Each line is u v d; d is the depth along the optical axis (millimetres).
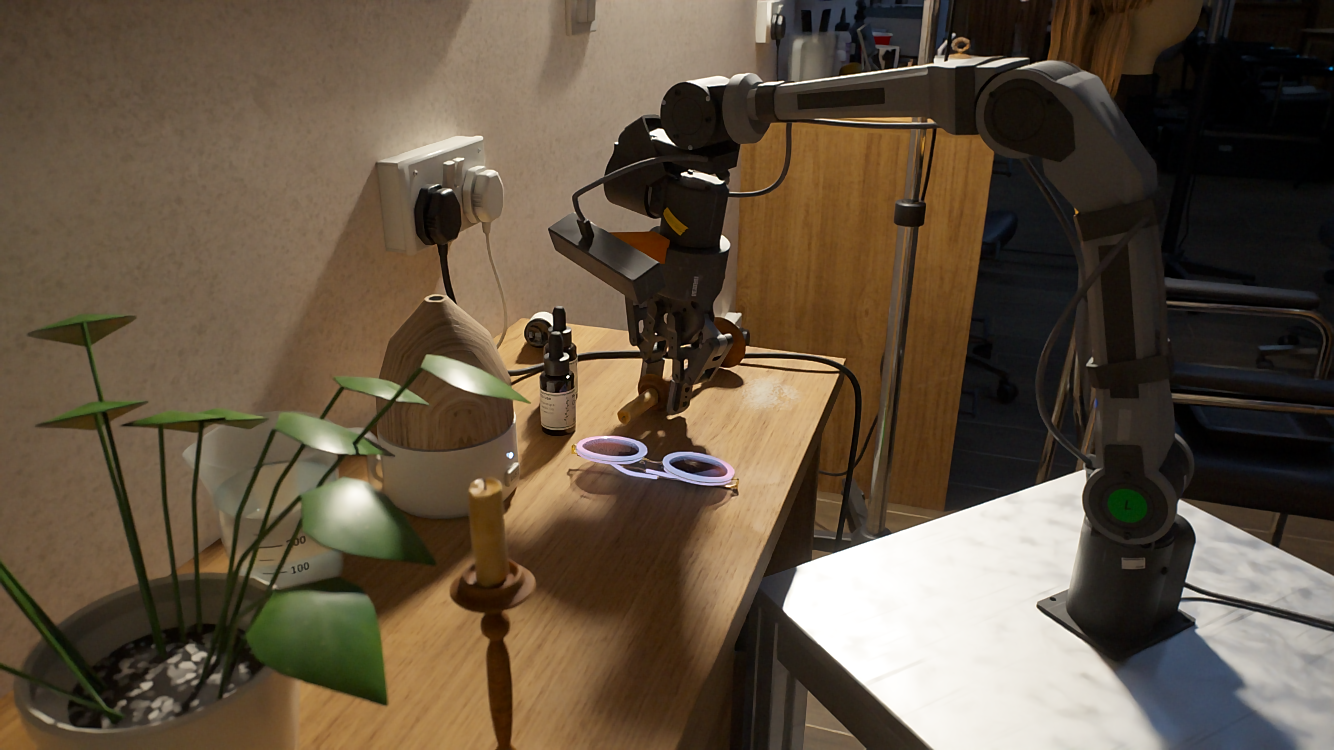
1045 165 654
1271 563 846
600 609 677
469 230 1063
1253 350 3315
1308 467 1533
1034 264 4223
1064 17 1513
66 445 612
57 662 475
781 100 769
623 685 607
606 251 815
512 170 1140
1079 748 647
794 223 2191
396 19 884
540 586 701
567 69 1246
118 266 632
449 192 905
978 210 2054
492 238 1115
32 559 600
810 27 2397
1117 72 1493
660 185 864
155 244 658
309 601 390
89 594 644
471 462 767
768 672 820
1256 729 663
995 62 681
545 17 1167
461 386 475
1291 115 5727
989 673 715
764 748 852
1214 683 705
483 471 776
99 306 622
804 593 803
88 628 494
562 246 854
